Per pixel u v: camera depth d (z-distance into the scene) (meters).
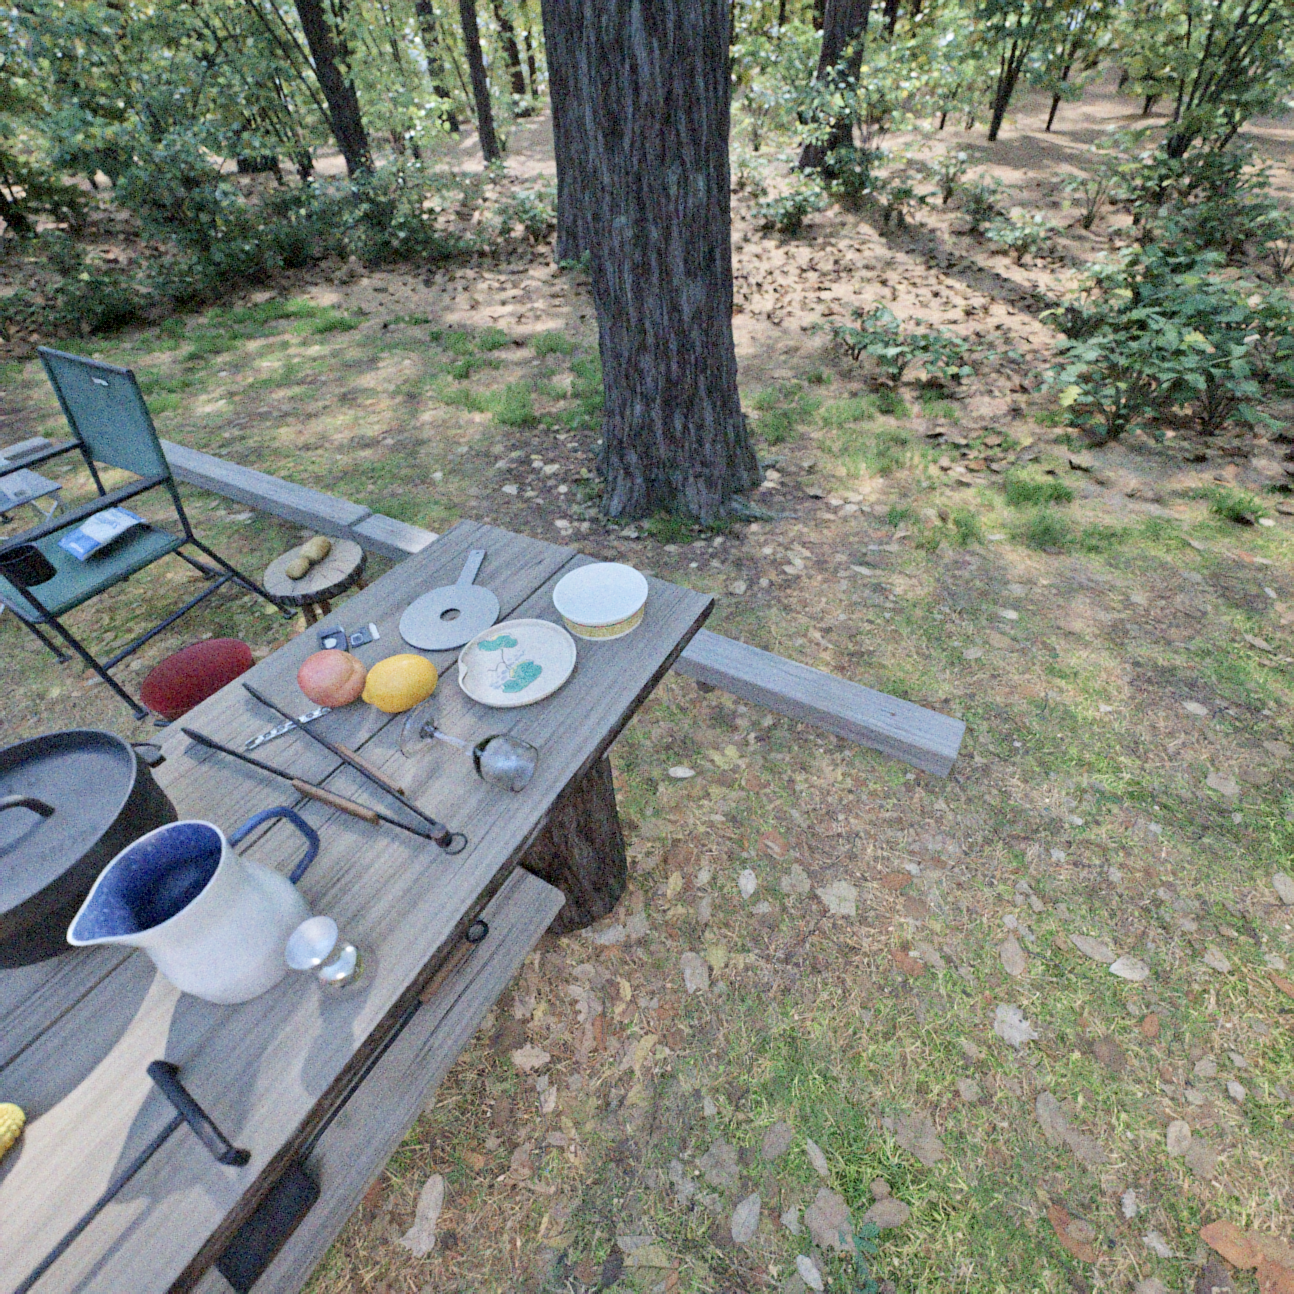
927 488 2.613
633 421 2.329
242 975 0.527
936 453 2.773
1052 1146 1.041
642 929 1.339
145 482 1.701
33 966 0.592
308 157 12.107
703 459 2.360
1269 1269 0.922
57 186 7.448
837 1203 1.001
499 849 0.655
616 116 1.730
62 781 0.605
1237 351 2.496
